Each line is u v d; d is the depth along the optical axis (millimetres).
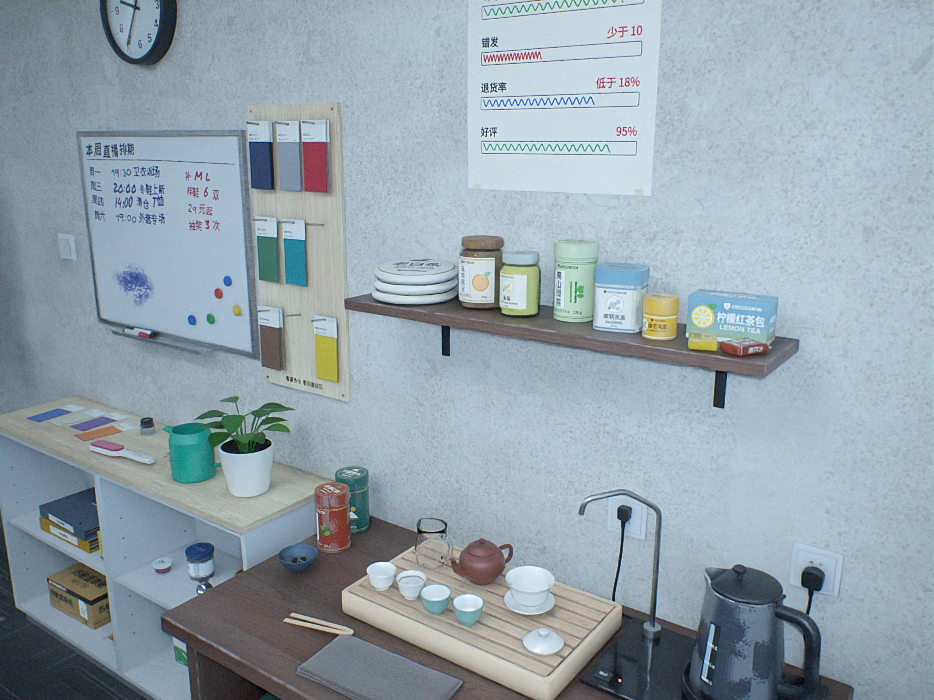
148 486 2147
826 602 1469
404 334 1938
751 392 1471
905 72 1230
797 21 1303
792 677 1460
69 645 2707
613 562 1721
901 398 1326
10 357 3180
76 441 2468
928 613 1370
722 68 1386
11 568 2795
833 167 1316
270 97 2041
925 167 1240
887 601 1405
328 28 1883
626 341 1381
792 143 1345
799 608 1501
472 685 1456
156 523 2480
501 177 1688
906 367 1313
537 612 1571
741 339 1324
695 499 1580
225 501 2059
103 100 2464
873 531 1395
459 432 1899
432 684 1441
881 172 1277
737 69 1372
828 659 1488
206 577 2370
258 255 2145
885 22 1232
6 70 2759
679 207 1479
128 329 2538
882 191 1281
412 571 1671
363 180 1915
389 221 1894
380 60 1813
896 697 1430
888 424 1346
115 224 2541
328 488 1925
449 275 1686
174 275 2413
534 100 1606
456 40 1686
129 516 2399
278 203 2079
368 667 1490
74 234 2718
